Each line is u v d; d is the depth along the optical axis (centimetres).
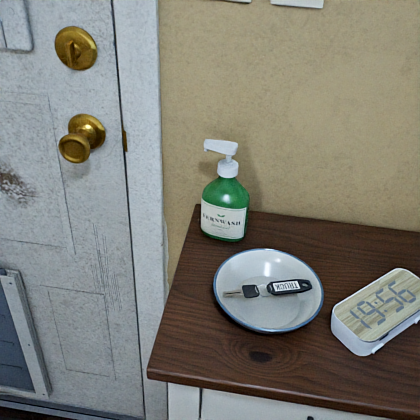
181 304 69.9
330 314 69.6
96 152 86.0
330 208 85.5
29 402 140.6
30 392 133.6
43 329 119.4
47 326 118.4
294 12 67.2
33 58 77.2
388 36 67.2
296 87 73.5
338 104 74.1
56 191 92.4
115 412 137.1
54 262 104.5
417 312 65.9
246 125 78.5
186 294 71.4
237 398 66.7
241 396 66.3
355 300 66.9
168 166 85.5
